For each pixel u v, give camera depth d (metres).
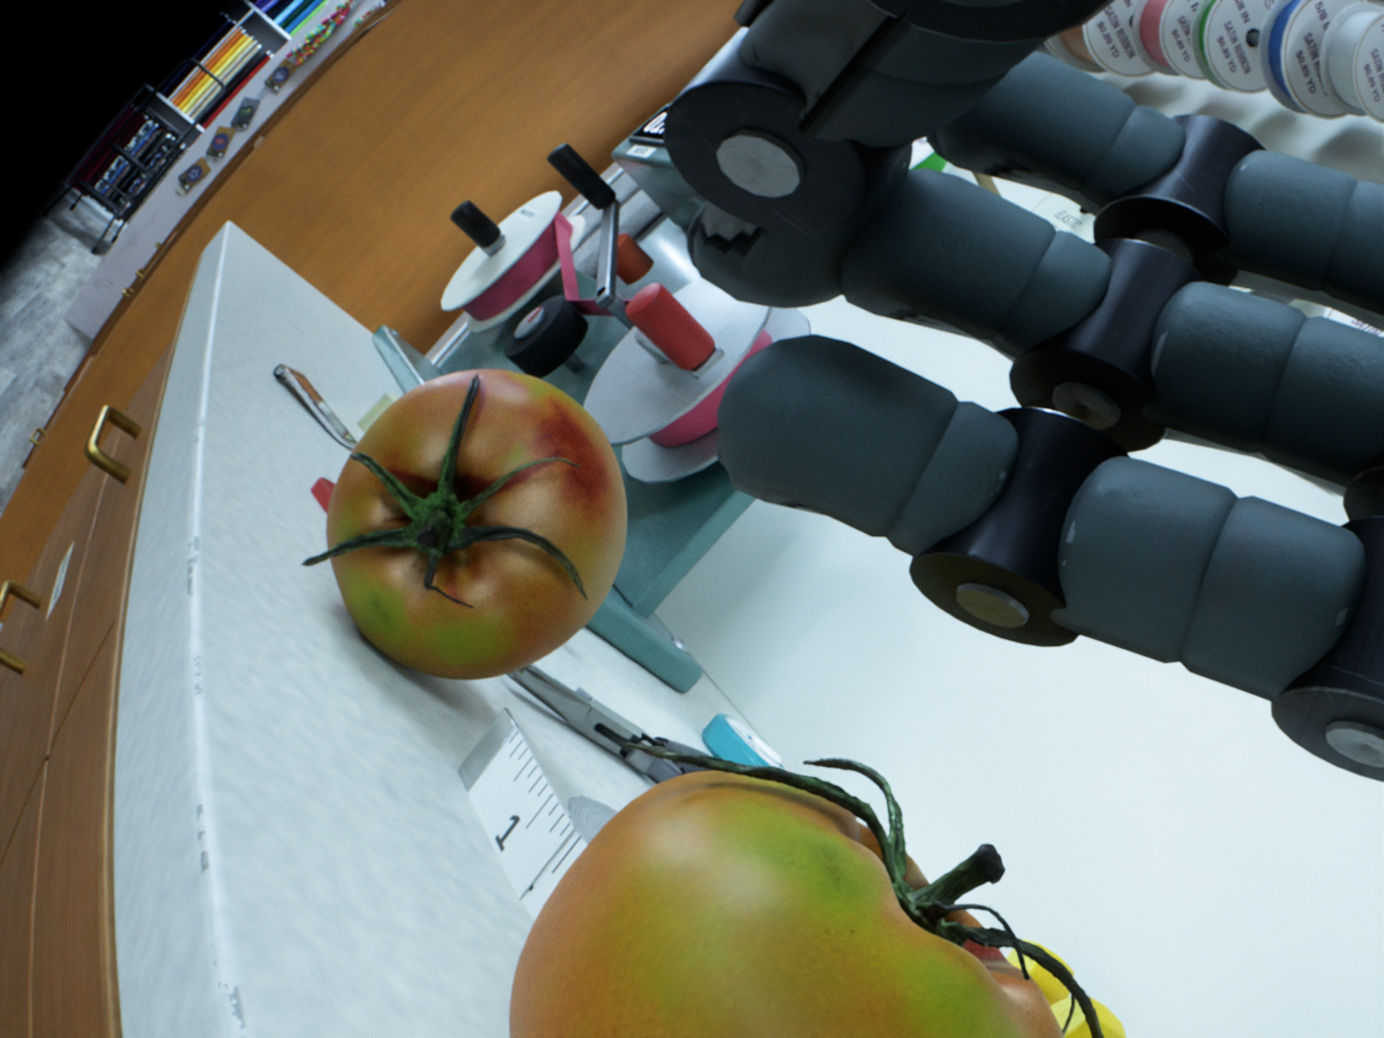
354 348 0.547
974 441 0.073
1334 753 0.082
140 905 0.114
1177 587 0.073
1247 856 0.462
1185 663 0.078
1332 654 0.073
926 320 0.080
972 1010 0.113
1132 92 0.679
